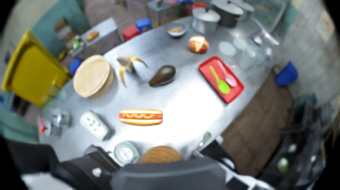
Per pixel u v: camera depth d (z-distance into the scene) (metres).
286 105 1.127
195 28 0.550
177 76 0.434
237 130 1.076
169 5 1.419
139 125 0.326
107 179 0.089
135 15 2.202
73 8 1.327
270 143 0.920
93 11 2.793
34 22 0.677
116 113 0.372
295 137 0.806
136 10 2.337
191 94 0.399
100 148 0.168
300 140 0.633
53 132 0.274
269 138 0.957
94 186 0.059
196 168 0.076
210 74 0.432
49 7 0.819
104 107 0.382
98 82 0.391
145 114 0.326
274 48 0.524
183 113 0.369
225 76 0.426
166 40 0.528
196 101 0.386
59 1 0.937
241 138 1.027
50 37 1.330
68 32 1.548
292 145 0.593
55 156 0.051
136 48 0.511
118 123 0.355
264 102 1.198
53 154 0.050
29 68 0.533
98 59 0.447
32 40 0.462
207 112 0.367
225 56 0.477
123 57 0.315
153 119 0.321
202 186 0.051
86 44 1.110
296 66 0.922
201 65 0.443
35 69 0.647
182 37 0.537
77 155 0.281
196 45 0.450
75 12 1.438
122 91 0.411
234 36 0.552
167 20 2.018
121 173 0.070
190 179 0.063
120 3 2.747
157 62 0.467
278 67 1.316
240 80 0.418
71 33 1.629
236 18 0.501
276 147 0.866
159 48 0.504
